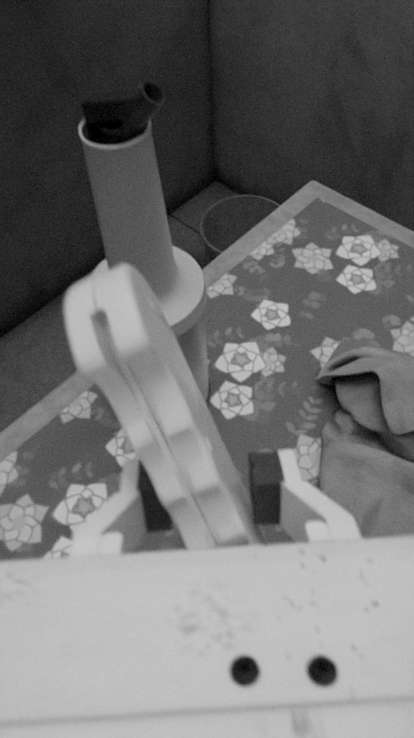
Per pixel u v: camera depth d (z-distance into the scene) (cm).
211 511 15.4
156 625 11.4
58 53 130.2
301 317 60.4
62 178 152.6
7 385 160.1
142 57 149.3
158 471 14.8
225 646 10.9
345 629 11.1
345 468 48.3
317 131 157.7
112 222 33.5
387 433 47.8
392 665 10.4
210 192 203.7
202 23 158.3
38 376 161.4
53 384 159.6
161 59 154.6
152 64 153.2
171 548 47.1
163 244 36.2
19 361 164.7
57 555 47.2
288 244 66.8
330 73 142.6
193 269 42.0
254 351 58.2
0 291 159.4
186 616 11.5
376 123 142.5
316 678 10.2
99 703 10.1
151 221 33.9
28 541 48.0
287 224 68.7
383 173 151.0
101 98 28.7
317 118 154.7
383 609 11.4
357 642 10.8
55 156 146.6
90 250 178.1
